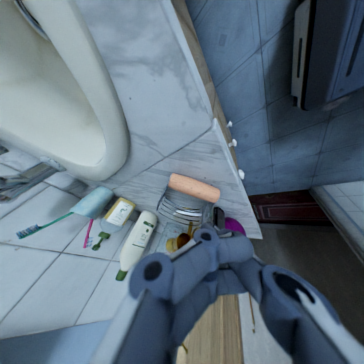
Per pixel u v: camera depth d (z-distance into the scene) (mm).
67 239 282
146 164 165
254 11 421
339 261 1249
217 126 104
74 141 238
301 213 1394
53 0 55
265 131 748
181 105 86
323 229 1469
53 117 229
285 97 588
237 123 755
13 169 242
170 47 63
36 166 213
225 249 51
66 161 218
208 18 460
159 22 57
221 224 195
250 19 436
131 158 163
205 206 224
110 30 64
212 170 136
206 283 52
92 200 281
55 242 265
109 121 106
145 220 381
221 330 529
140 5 54
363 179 832
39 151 213
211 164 129
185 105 85
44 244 252
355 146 679
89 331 278
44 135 213
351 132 631
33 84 215
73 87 226
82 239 305
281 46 466
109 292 325
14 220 229
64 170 249
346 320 1028
